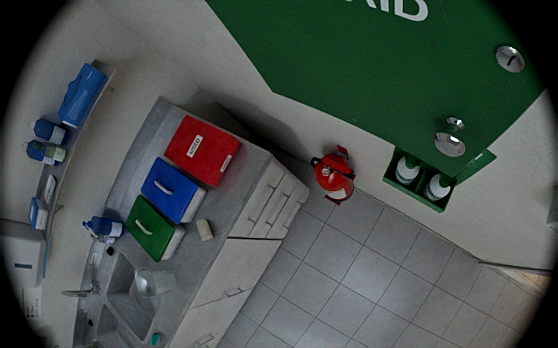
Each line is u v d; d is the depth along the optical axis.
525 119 0.231
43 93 0.587
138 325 1.126
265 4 0.191
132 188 1.195
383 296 1.551
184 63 0.975
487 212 0.628
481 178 0.491
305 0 0.163
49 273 0.879
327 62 0.245
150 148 1.201
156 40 0.811
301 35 0.219
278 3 0.182
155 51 0.961
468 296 1.339
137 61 0.912
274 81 0.374
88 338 1.177
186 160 1.002
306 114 0.870
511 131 0.280
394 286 1.542
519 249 0.653
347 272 1.661
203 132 1.002
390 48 0.168
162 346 0.984
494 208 0.566
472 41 0.104
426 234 1.540
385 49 0.173
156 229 0.973
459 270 1.408
